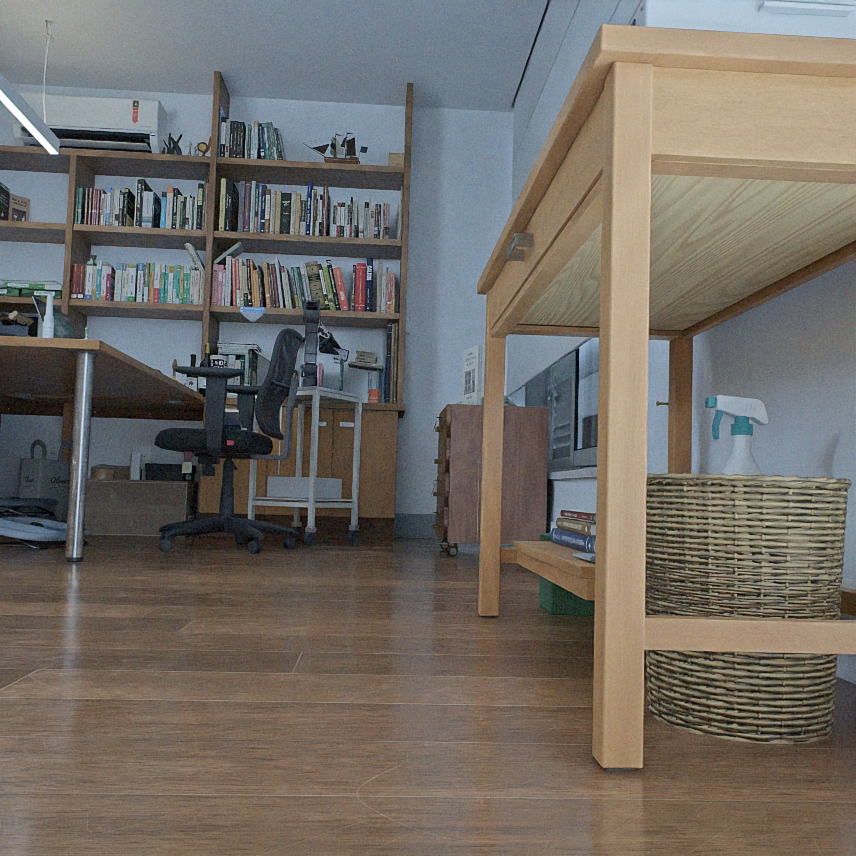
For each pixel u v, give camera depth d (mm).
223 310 4654
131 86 4945
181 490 4340
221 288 4675
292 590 2244
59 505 4609
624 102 889
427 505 4944
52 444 4834
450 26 4200
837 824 730
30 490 4487
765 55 880
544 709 1085
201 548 3603
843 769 881
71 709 1018
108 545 3614
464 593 2294
